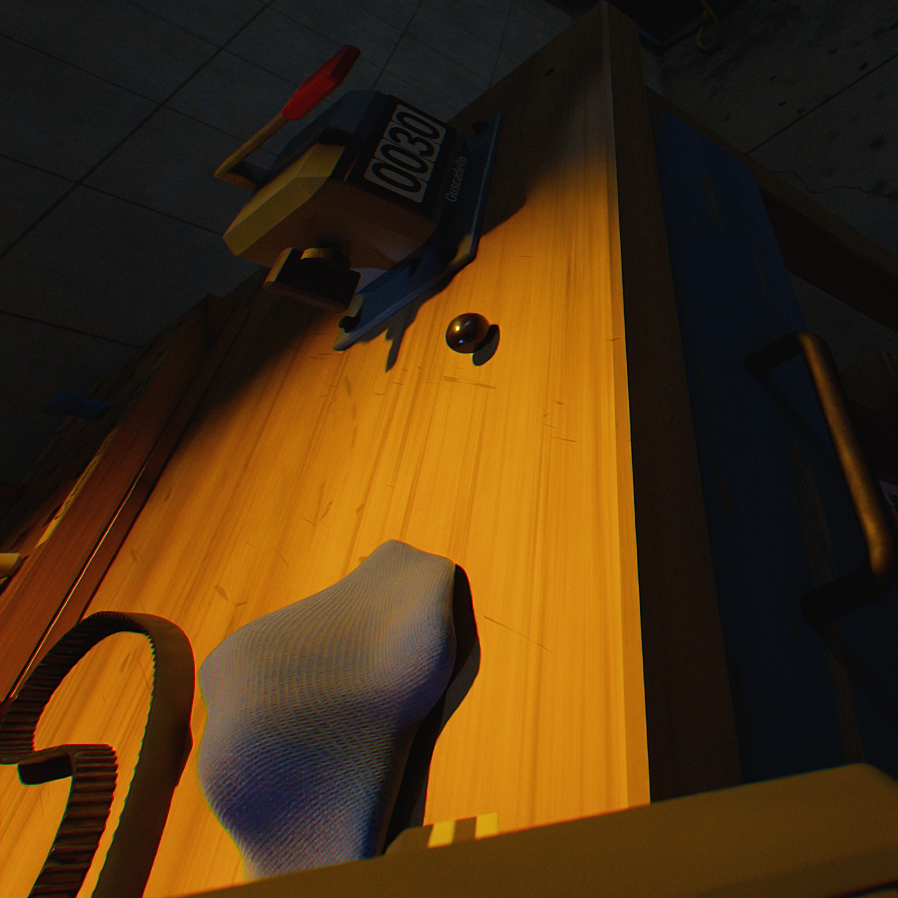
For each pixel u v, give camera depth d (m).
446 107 1.422
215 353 0.521
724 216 0.448
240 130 0.998
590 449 0.222
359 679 0.187
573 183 0.357
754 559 0.245
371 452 0.304
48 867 0.232
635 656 0.169
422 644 0.191
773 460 0.296
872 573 0.238
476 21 1.801
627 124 0.395
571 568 0.196
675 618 0.184
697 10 2.863
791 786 0.082
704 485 0.253
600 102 0.405
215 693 0.184
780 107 2.006
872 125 1.702
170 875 0.213
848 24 2.075
